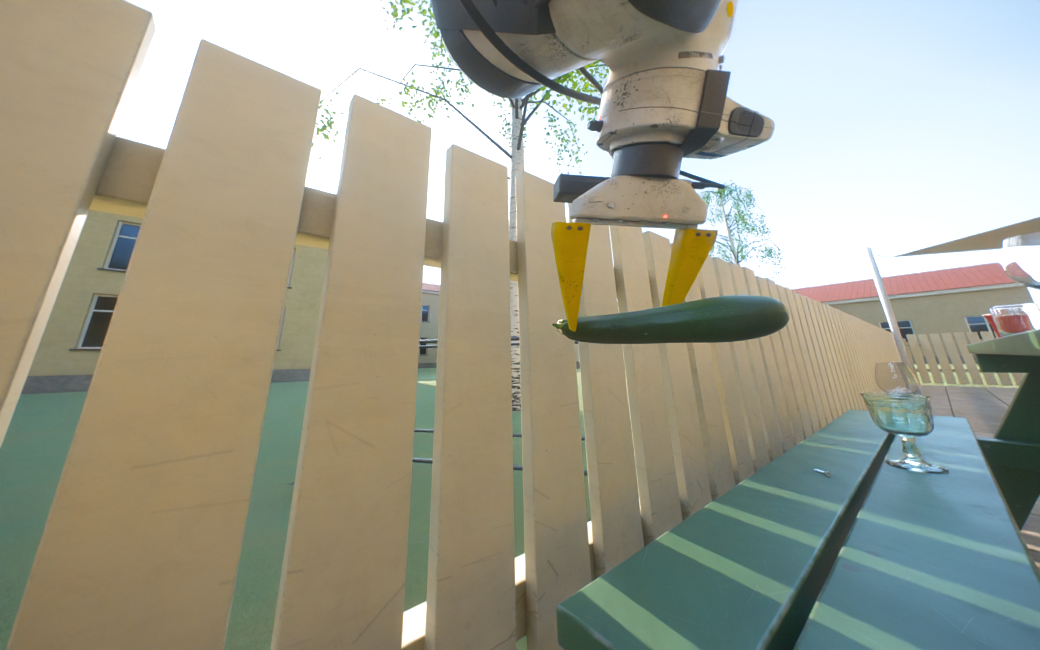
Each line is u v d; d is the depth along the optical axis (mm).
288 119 335
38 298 214
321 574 270
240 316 276
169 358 245
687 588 294
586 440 517
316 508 278
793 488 510
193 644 221
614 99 256
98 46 259
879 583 297
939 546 352
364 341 331
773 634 247
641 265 717
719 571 317
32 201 222
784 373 1183
